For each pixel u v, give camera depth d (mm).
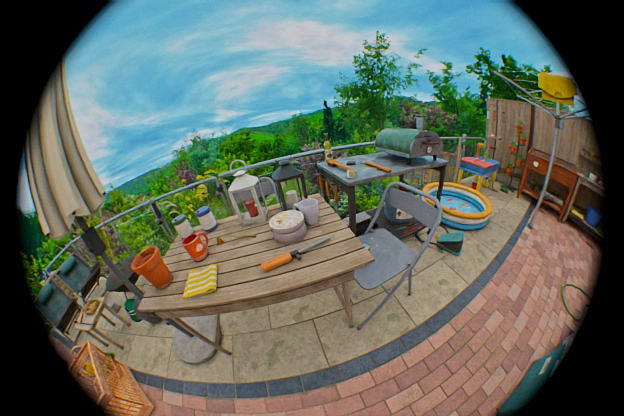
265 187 1386
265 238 688
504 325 441
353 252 539
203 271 526
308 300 1107
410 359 578
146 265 385
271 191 1415
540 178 1134
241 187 709
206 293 440
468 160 1848
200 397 418
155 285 429
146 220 3074
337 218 740
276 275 508
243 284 477
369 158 1316
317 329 893
